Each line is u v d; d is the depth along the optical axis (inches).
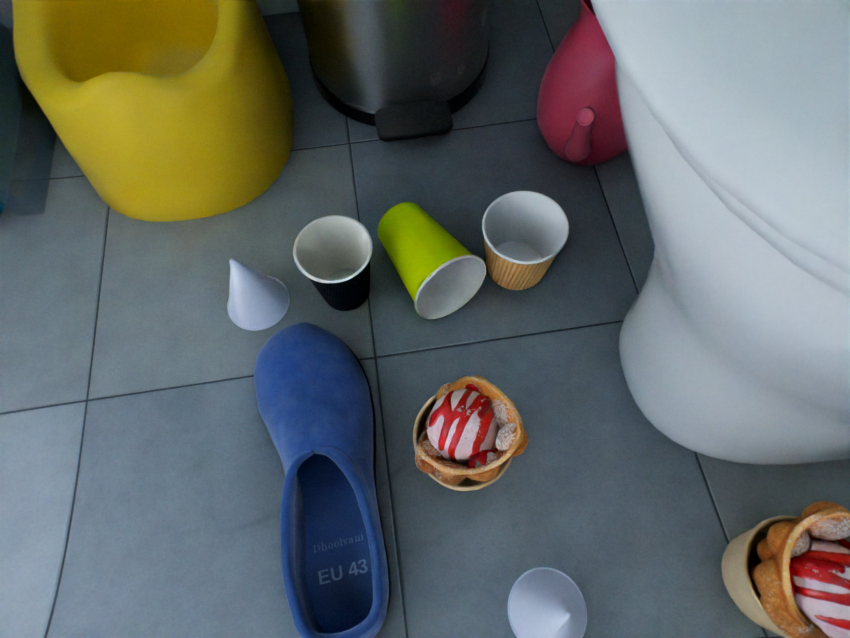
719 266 8.78
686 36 6.59
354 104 28.54
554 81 24.92
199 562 20.49
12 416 22.98
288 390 20.57
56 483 21.80
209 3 27.04
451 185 27.64
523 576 20.05
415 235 23.06
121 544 20.81
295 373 20.97
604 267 25.49
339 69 26.98
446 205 27.13
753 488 21.28
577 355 23.68
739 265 8.35
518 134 28.95
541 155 28.33
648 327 19.36
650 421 22.06
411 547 20.57
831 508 16.60
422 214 24.07
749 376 13.40
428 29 24.51
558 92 24.84
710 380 16.31
